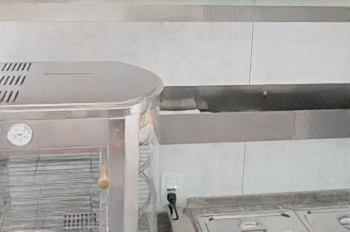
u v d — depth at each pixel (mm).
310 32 1581
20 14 1063
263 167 1653
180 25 1507
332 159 1690
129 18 1103
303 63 1599
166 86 1538
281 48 1576
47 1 1096
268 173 1660
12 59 1446
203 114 1464
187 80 1547
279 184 1676
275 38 1566
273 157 1651
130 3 1106
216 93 1570
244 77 1576
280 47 1575
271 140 1518
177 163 1599
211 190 1639
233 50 1551
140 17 1107
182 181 1615
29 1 1086
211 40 1533
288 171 1671
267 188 1672
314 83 1619
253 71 1577
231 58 1556
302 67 1602
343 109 1656
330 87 1631
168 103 1551
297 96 1618
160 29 1500
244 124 1492
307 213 1619
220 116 1474
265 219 1583
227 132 1488
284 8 1158
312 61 1603
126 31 1484
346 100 1651
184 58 1531
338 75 1629
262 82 1590
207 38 1530
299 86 1612
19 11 1062
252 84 1584
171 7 1114
